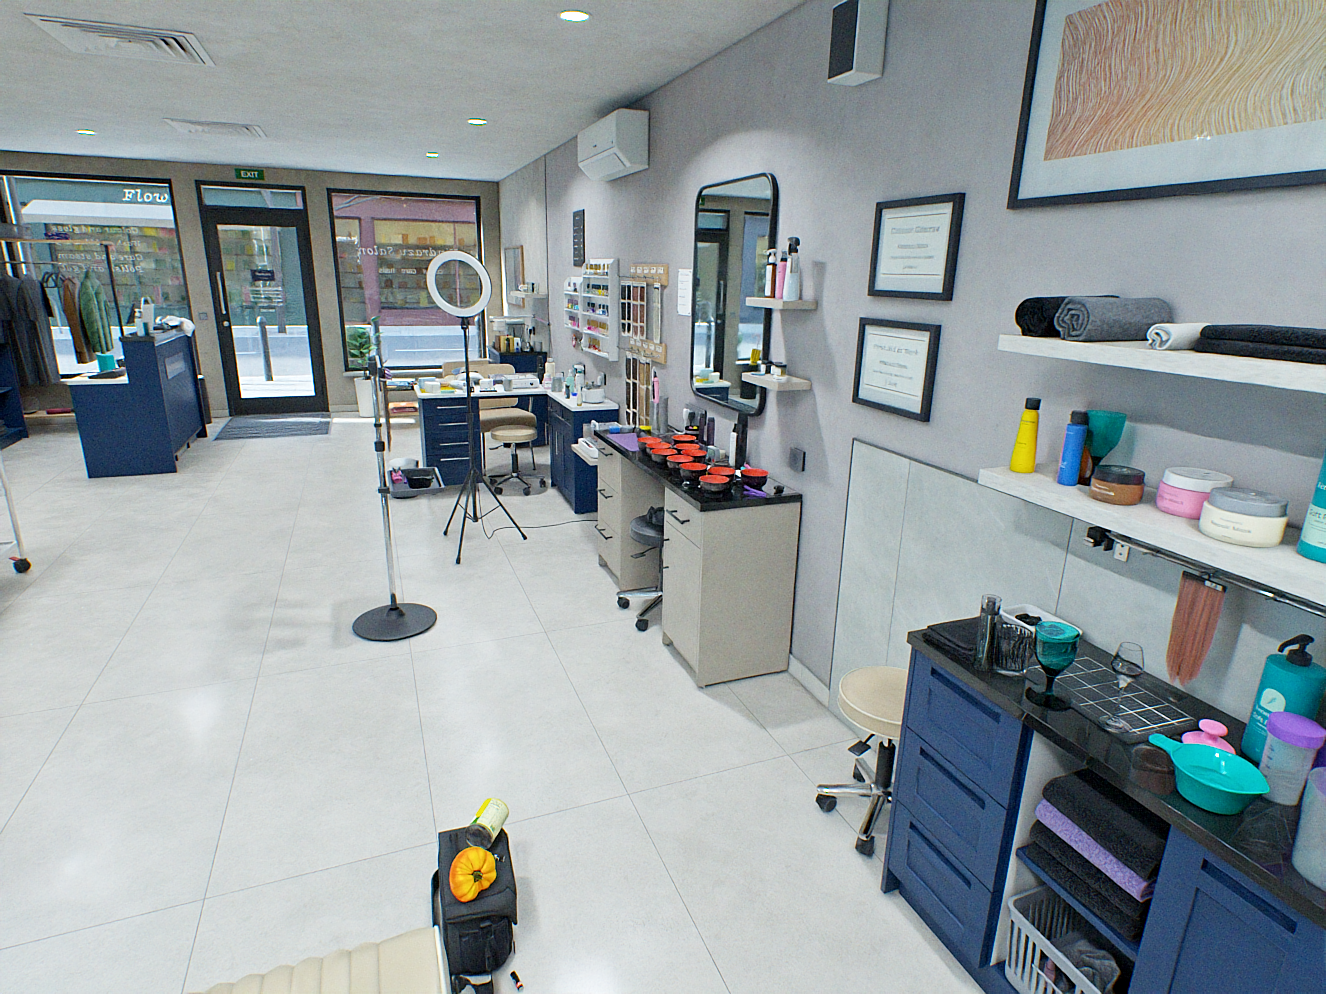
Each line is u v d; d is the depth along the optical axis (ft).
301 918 6.347
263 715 9.175
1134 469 5.006
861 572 8.650
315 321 27.141
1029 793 5.210
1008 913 5.519
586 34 10.157
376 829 7.364
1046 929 5.629
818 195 8.857
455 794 7.875
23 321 23.086
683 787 8.058
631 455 11.499
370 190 26.672
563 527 16.071
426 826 7.417
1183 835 4.047
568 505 17.572
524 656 10.701
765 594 9.935
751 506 9.433
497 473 20.166
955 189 6.845
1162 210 5.115
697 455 10.990
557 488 18.912
